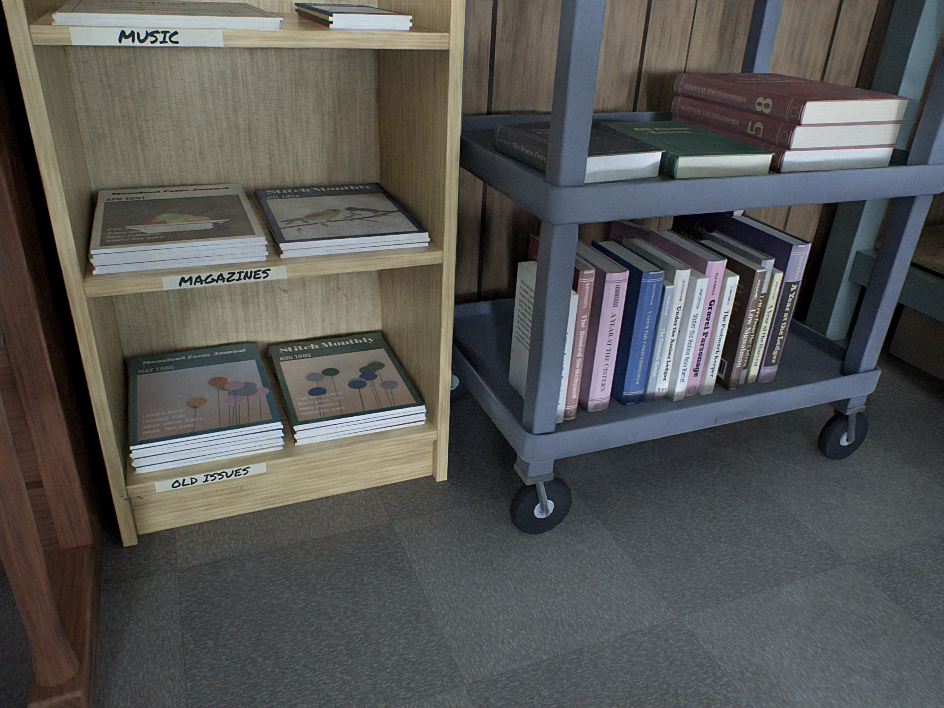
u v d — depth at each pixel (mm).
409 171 1120
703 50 1415
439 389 1129
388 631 934
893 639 961
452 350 1223
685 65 1415
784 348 1329
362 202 1149
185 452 1048
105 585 980
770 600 1012
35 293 816
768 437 1376
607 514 1158
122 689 843
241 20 816
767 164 1036
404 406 1159
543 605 985
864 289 1902
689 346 1103
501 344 1290
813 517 1175
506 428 1052
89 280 878
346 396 1178
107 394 948
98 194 1087
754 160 1027
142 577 996
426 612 965
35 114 774
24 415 861
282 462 1084
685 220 1374
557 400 989
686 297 1077
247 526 1095
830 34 1510
